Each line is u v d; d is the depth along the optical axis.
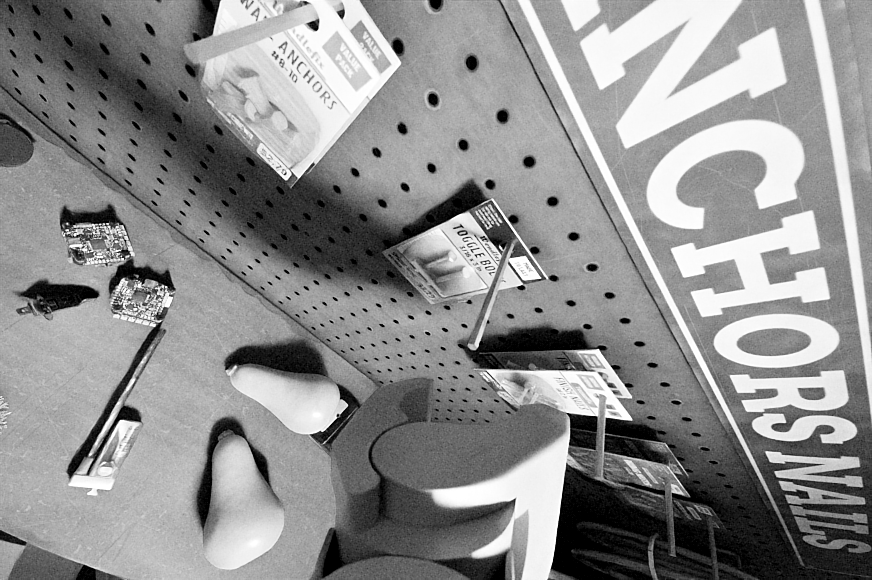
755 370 0.218
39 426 0.285
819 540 0.349
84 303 0.317
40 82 0.279
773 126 0.130
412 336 0.360
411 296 0.305
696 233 0.169
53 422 0.291
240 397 0.387
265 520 0.327
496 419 0.440
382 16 0.153
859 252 0.149
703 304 0.197
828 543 0.347
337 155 0.219
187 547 0.334
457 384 0.406
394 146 0.198
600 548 0.739
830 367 0.197
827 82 0.116
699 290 0.191
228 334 0.390
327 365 0.463
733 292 0.185
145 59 0.221
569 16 0.128
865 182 0.131
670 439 0.318
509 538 0.116
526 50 0.140
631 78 0.134
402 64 0.164
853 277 0.157
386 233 0.255
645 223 0.174
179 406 0.349
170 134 0.266
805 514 0.323
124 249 0.330
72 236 0.307
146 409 0.332
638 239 0.182
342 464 0.115
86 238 0.313
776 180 0.141
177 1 0.184
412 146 0.193
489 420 0.451
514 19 0.135
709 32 0.118
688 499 0.397
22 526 0.267
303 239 0.302
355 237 0.273
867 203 0.136
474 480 0.112
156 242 0.362
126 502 0.312
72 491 0.291
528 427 0.151
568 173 0.172
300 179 0.248
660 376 0.259
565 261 0.212
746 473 0.312
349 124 0.188
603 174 0.164
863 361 0.186
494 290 0.176
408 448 0.126
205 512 0.348
